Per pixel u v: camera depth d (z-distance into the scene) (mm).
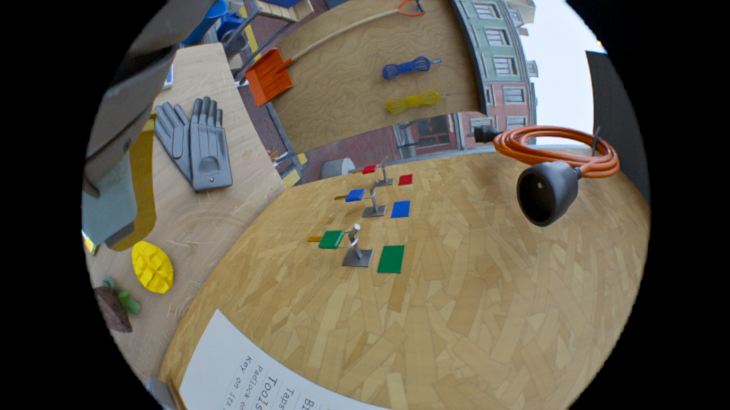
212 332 136
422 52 656
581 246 74
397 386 74
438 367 77
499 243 136
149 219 83
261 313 158
